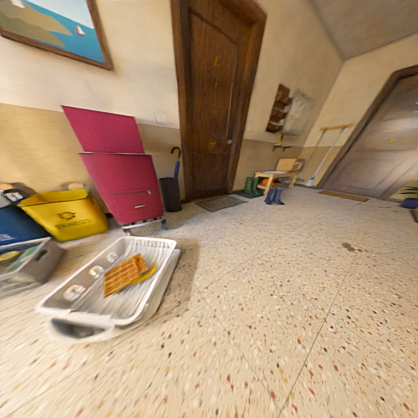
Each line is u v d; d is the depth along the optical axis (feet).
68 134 2.684
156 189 2.778
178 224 3.832
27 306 1.708
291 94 5.472
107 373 1.204
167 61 2.890
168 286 2.016
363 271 2.383
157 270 2.219
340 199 6.650
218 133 4.821
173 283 2.066
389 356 1.355
